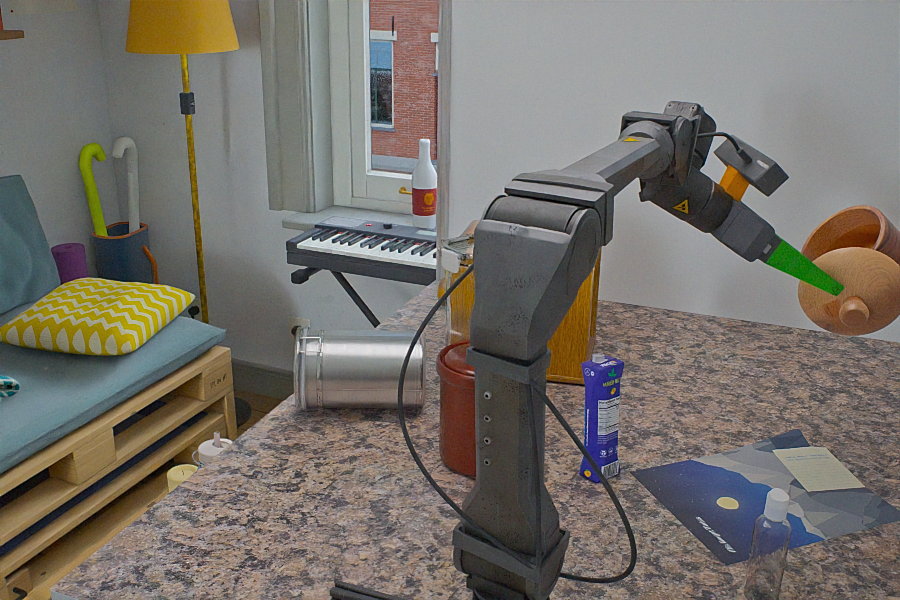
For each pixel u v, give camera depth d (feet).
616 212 5.754
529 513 2.426
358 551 3.393
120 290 8.555
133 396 8.160
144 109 10.553
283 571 3.272
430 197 9.325
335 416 4.406
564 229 2.216
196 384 8.924
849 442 4.209
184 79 9.228
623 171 2.588
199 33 8.672
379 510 3.652
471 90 5.849
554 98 5.663
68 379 7.799
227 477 3.867
